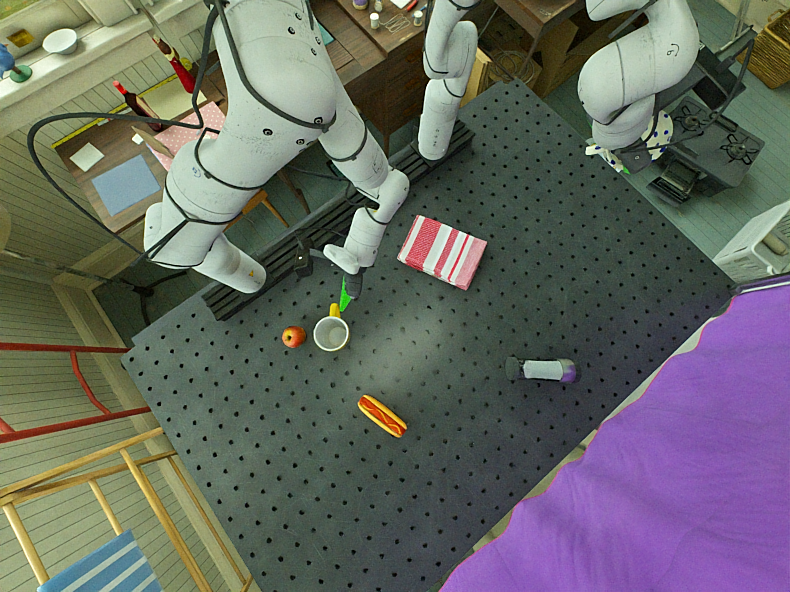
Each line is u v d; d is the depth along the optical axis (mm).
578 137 973
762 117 2029
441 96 701
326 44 1202
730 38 2126
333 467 768
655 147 456
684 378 741
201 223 397
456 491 760
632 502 559
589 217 916
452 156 951
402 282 869
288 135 267
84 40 975
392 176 524
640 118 396
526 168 955
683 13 283
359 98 1284
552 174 945
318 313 849
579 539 576
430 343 834
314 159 1936
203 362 819
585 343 838
